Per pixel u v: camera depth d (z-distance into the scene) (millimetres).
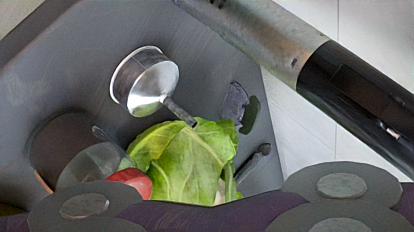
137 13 548
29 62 479
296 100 804
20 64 473
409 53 482
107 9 513
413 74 503
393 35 482
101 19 515
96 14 506
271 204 78
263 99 897
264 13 490
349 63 449
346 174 84
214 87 754
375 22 490
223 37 526
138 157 627
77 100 560
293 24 480
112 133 642
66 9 481
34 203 610
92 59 540
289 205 77
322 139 842
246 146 965
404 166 420
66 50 505
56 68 510
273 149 1075
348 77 422
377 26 492
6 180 550
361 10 494
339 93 437
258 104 761
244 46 504
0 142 511
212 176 638
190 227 74
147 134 634
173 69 593
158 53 589
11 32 483
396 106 399
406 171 422
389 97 404
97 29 519
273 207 77
